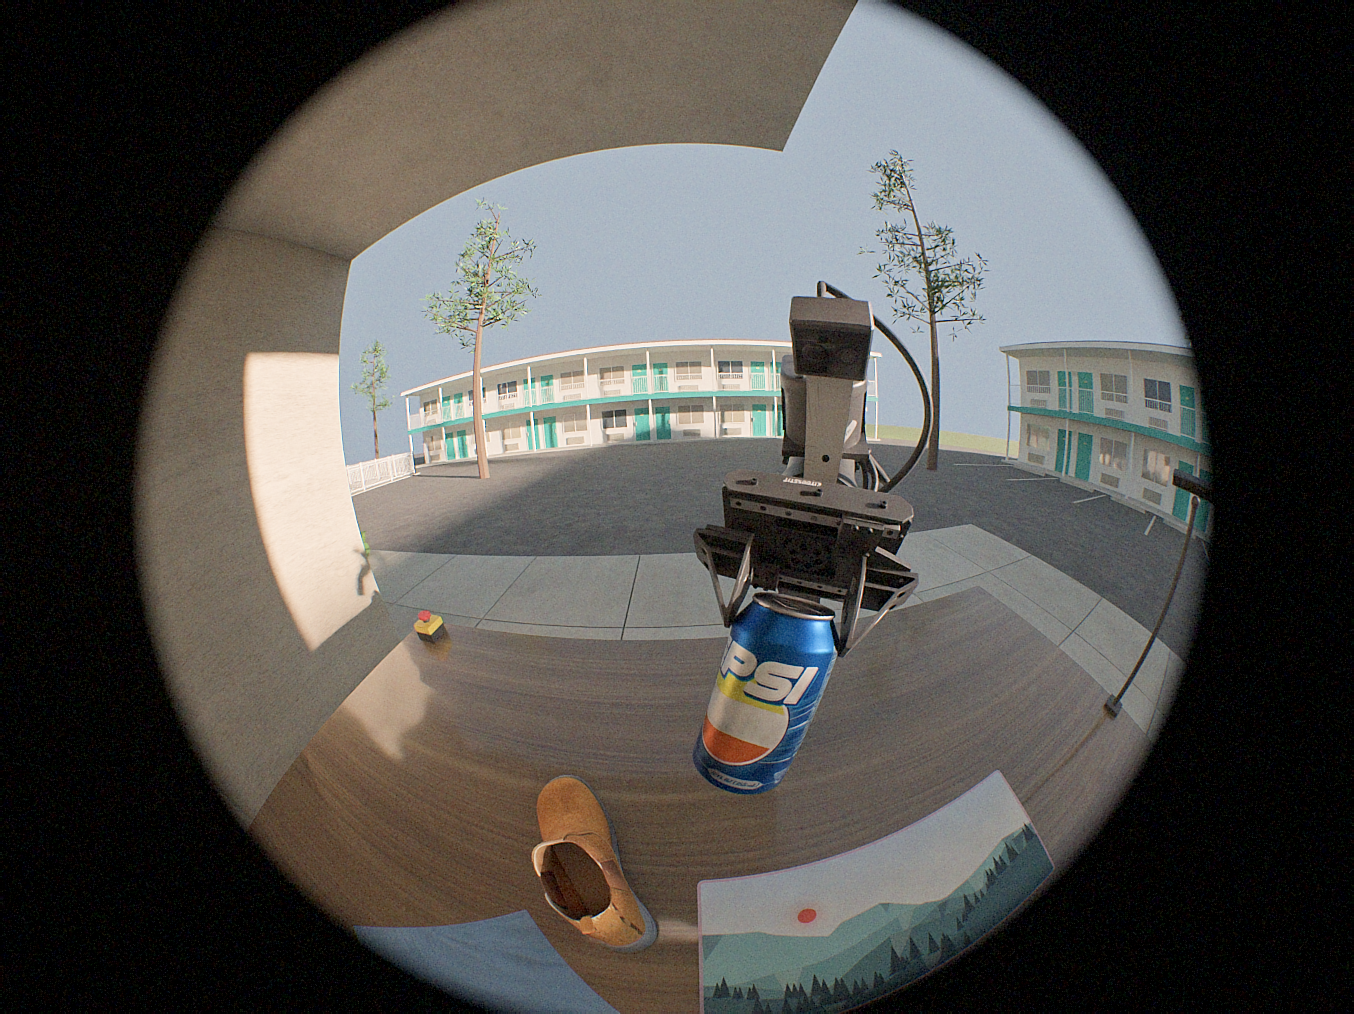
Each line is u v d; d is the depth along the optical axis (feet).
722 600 0.529
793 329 0.428
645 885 0.614
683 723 1.608
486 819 0.817
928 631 1.977
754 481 0.567
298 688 1.687
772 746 0.401
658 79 1.177
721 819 0.960
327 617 2.810
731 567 0.615
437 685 1.691
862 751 1.173
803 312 0.412
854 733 1.313
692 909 0.484
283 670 1.520
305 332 2.096
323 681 2.279
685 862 0.737
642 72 1.048
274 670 1.337
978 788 0.569
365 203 1.489
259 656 1.134
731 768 0.411
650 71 1.039
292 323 1.741
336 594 3.135
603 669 2.097
